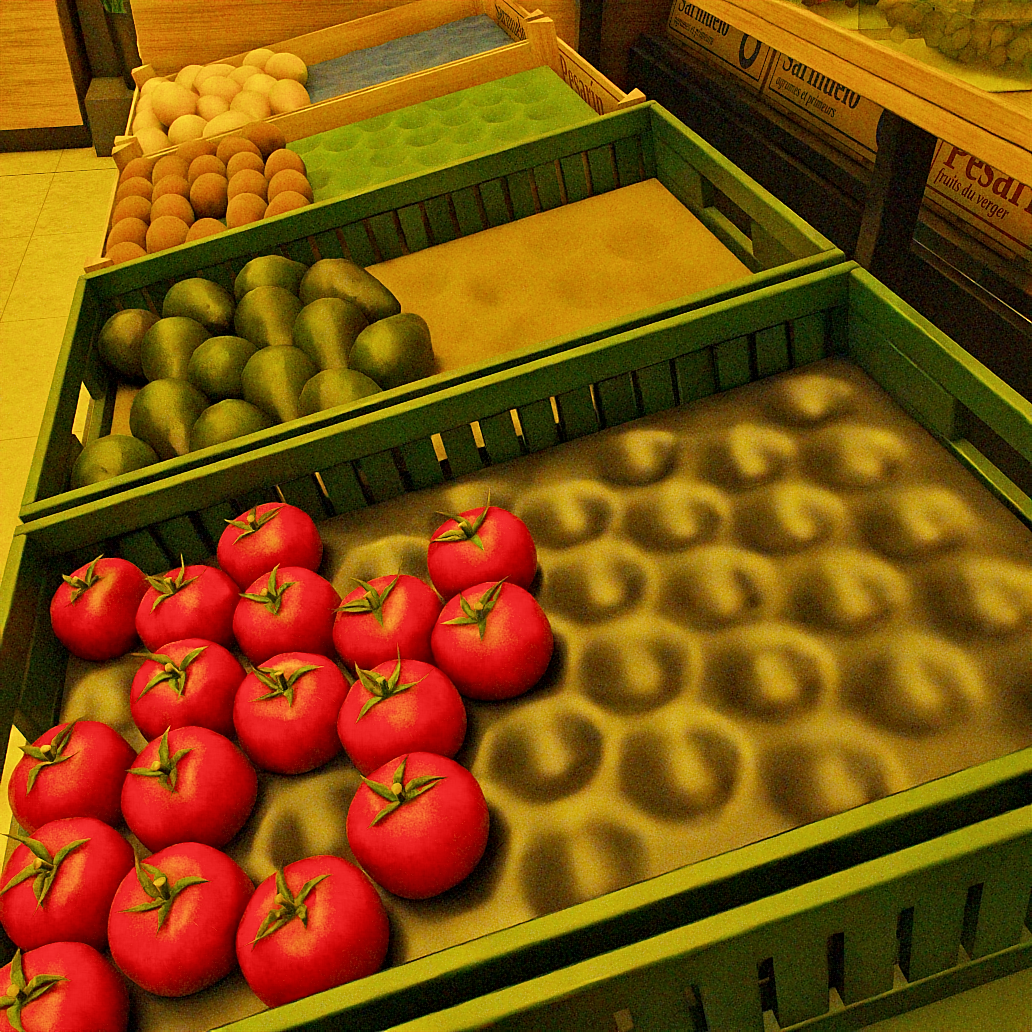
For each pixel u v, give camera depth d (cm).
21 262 295.0
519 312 89.7
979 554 55.7
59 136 375.1
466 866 46.4
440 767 47.4
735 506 63.0
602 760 51.0
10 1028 41.9
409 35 166.8
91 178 352.6
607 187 105.7
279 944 42.2
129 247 105.8
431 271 101.0
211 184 115.6
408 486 76.3
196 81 156.4
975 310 99.0
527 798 50.3
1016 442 55.8
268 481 68.9
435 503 69.9
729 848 45.8
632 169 105.2
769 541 61.6
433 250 103.0
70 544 68.2
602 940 38.9
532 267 95.5
